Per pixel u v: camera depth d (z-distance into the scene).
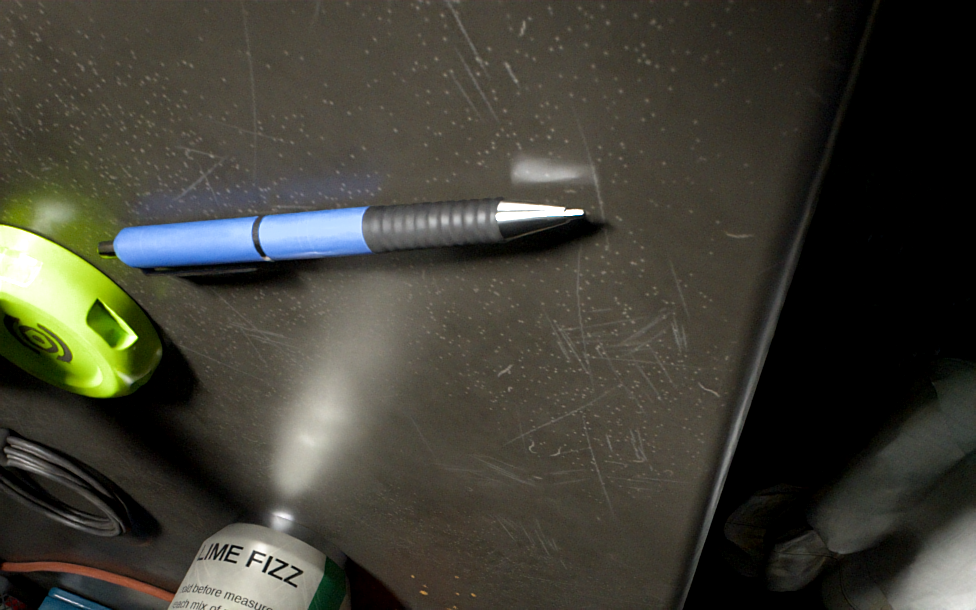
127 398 0.338
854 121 0.956
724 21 0.153
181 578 0.508
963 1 0.833
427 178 0.202
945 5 0.839
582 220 0.198
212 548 0.383
